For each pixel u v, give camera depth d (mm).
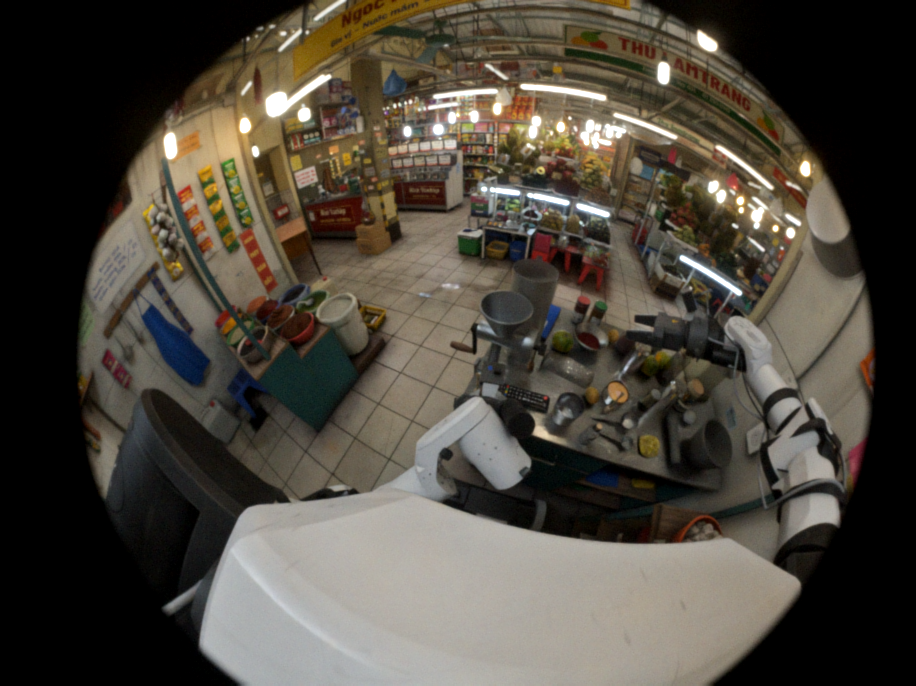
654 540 410
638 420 582
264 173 2267
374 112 1624
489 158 4289
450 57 3119
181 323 731
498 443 272
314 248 3460
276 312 1155
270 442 1295
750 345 213
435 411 1536
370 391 1619
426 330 2005
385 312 2027
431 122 3748
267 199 2671
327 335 1263
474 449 270
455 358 1817
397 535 52
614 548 57
